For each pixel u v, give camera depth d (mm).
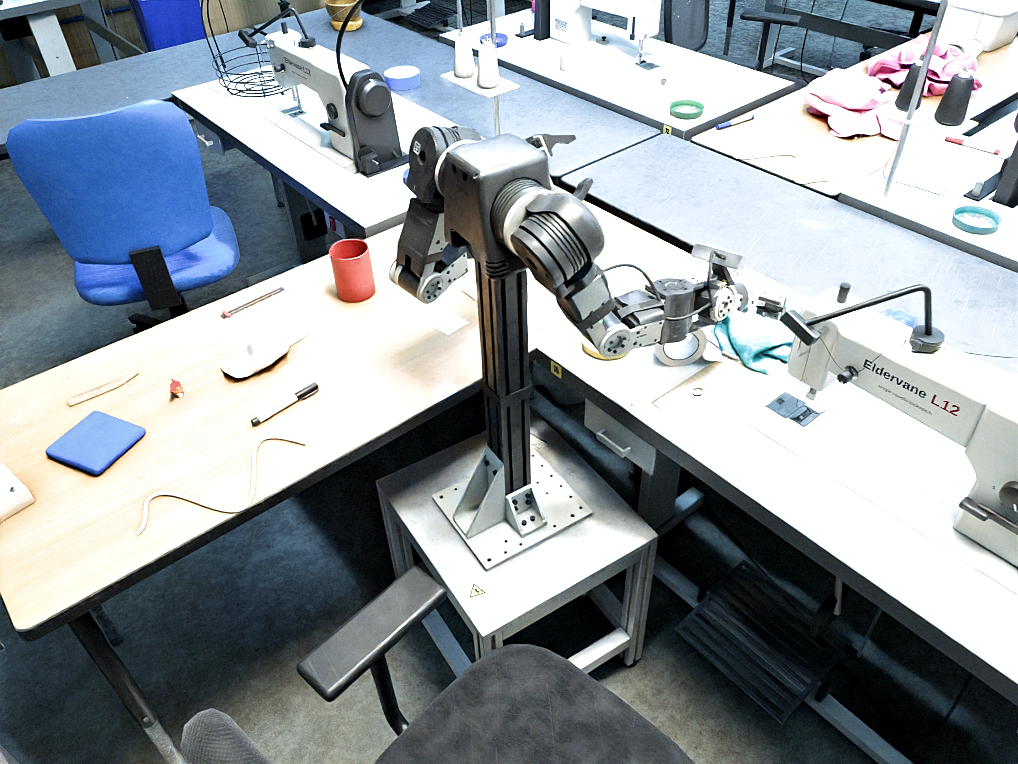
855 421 1389
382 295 1757
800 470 1307
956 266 1778
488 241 1136
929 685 1820
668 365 1518
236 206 3635
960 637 1073
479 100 2577
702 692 1823
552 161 2230
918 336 1157
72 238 2132
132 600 2055
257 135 2372
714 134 2333
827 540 1199
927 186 2017
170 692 1861
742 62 2933
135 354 1624
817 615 1384
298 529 2214
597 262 1833
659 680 1848
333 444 1412
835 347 1234
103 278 2348
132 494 1337
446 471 1720
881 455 1327
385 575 2090
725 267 1329
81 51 4978
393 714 1342
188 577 2103
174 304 2331
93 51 5020
